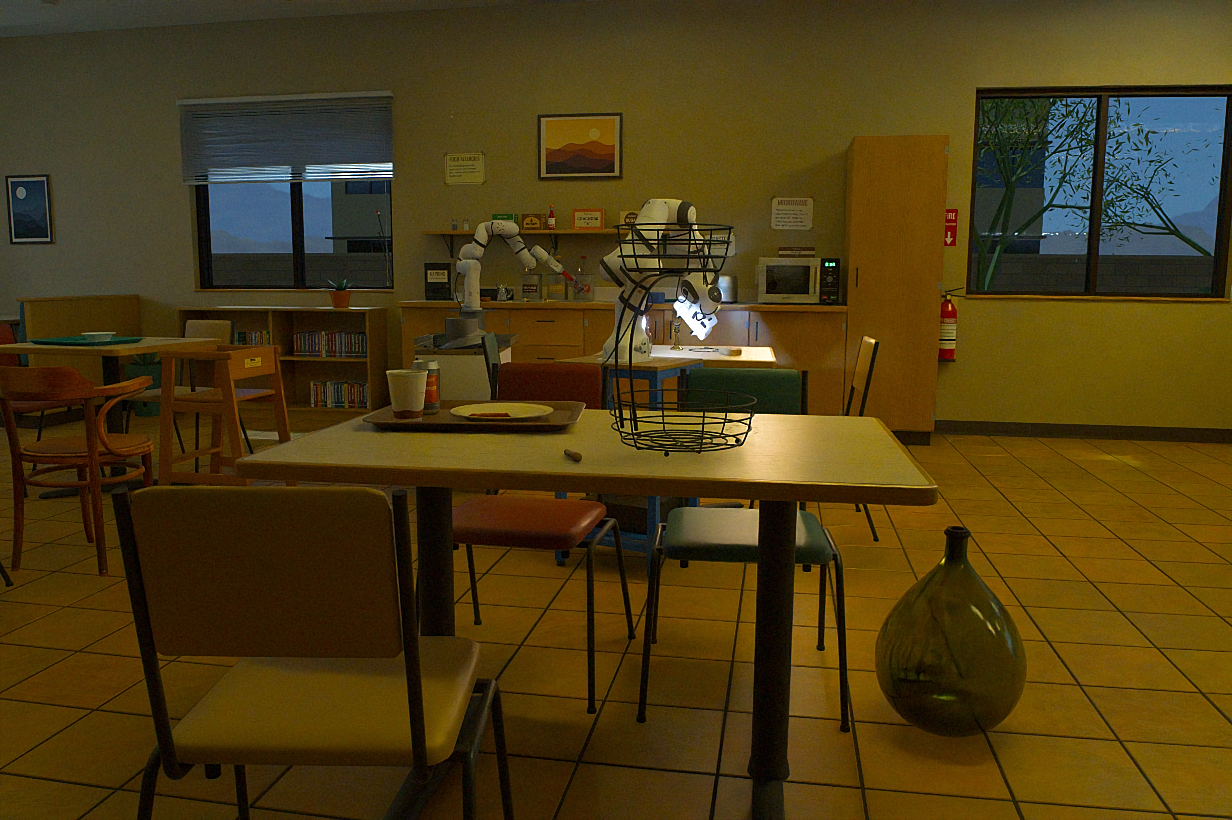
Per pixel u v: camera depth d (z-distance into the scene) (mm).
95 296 6923
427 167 6854
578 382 2664
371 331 6810
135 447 3413
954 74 6128
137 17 6814
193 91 7094
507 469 1555
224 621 1136
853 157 5775
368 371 6812
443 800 1902
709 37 6370
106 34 7155
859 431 1962
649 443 1807
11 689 2379
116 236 7389
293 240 7204
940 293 5798
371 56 6808
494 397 2719
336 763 1239
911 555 3620
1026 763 2051
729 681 2485
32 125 7383
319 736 1259
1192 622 2899
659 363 3279
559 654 2654
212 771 1299
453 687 1417
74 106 7292
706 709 2322
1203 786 1946
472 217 6848
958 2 6059
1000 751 2105
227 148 7073
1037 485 4862
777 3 6260
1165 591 3193
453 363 4517
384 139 6819
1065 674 2519
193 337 5292
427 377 2122
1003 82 6081
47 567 3390
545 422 2040
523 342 6320
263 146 7035
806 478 1497
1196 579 3321
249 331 7278
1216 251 6118
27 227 7508
